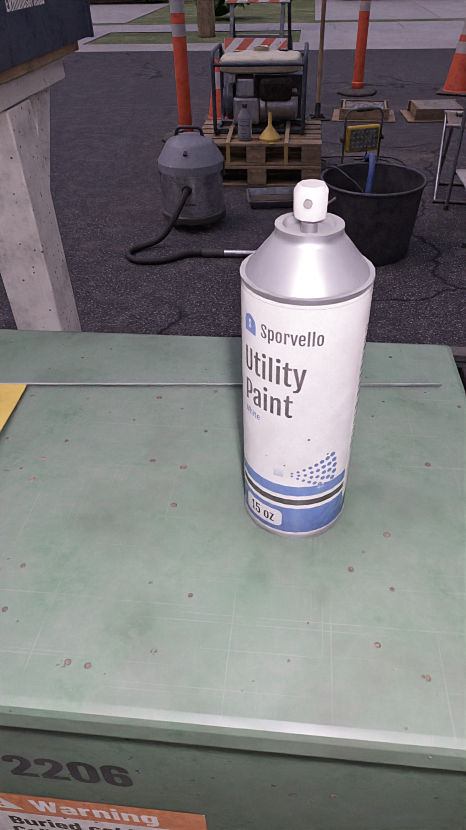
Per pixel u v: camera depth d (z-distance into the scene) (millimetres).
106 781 369
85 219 3321
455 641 311
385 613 325
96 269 2799
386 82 6381
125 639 316
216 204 3085
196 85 6465
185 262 2841
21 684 298
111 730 294
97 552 362
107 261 2869
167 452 433
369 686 294
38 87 930
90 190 3719
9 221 945
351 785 334
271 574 347
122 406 477
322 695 291
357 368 302
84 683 298
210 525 377
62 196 3640
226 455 429
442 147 3400
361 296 271
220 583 343
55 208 3473
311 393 295
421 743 274
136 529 376
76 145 4582
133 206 3473
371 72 6890
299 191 259
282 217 278
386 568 349
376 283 2626
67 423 461
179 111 4505
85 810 411
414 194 2576
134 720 286
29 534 374
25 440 446
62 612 330
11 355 541
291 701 289
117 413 470
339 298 263
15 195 916
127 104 5750
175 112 5428
